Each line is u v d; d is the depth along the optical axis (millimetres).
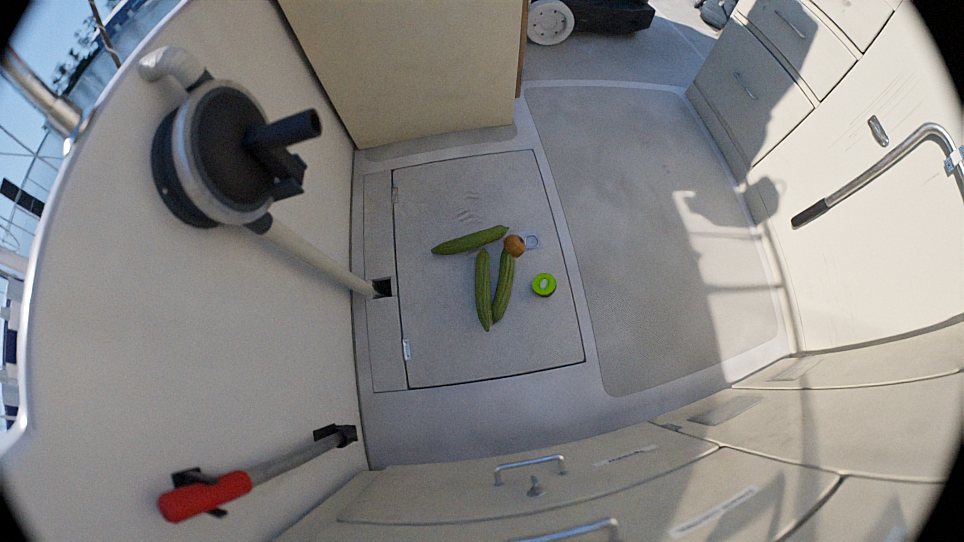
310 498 347
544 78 890
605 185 755
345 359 611
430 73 610
